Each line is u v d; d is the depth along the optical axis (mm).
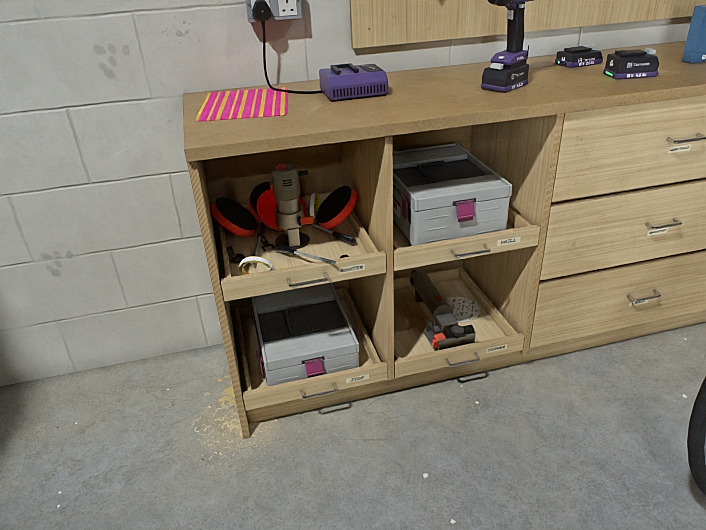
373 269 1493
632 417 1682
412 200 1496
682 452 1567
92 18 1461
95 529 1440
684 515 1405
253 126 1313
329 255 1570
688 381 1799
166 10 1496
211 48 1569
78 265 1778
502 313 1897
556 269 1662
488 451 1598
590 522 1399
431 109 1370
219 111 1427
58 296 1811
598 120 1446
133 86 1565
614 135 1482
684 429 1635
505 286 1842
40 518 1474
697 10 1603
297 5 1529
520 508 1440
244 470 1577
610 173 1540
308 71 1668
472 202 1514
